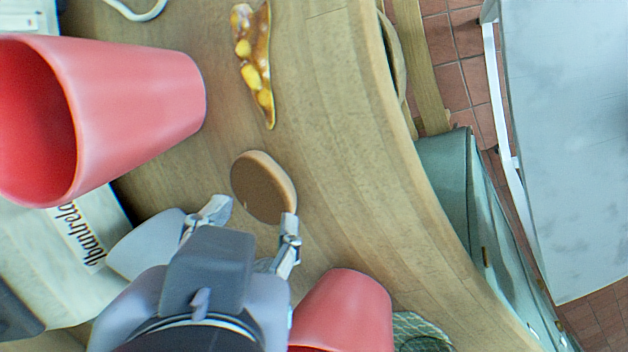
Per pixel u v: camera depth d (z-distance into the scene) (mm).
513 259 632
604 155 356
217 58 80
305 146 123
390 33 667
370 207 146
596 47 345
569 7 327
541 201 316
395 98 184
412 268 156
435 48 940
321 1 132
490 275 283
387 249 148
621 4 360
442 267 169
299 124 122
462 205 425
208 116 72
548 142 319
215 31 79
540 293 797
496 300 208
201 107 66
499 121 856
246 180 79
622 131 368
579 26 334
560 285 330
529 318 380
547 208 320
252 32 99
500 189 1058
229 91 87
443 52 954
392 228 153
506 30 294
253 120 99
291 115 119
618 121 364
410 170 165
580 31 335
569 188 333
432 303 159
